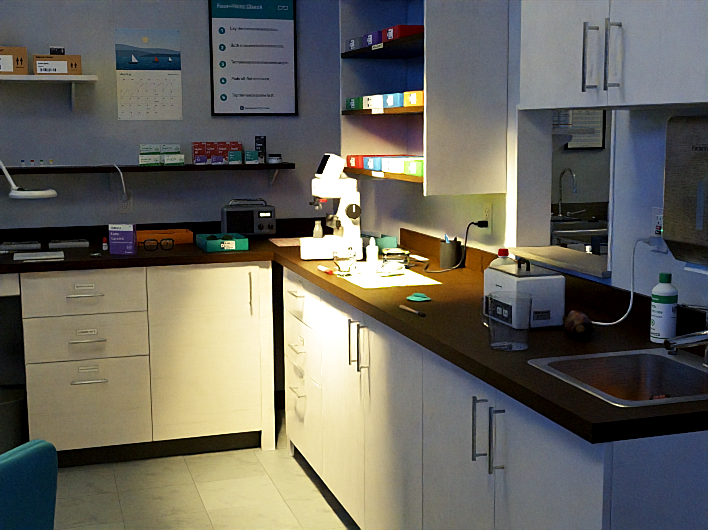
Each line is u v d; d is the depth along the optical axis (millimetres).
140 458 4246
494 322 2651
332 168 3834
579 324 2396
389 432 2912
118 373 4089
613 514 1787
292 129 4808
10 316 4497
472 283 3309
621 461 1776
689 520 1840
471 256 3625
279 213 4845
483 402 2255
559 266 2979
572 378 2053
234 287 4189
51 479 1201
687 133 2191
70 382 4035
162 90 4592
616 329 2548
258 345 4256
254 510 3670
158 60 4568
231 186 4755
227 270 4170
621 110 2670
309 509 3676
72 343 3981
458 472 2418
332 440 3530
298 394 3996
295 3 4709
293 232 4859
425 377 2603
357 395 3205
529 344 2381
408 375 2729
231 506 3711
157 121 4608
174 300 4119
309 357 3791
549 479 1967
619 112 2680
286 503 3736
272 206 4710
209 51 4637
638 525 1807
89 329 4027
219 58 4644
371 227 4802
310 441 3843
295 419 4069
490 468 2154
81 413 4065
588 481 1821
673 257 2479
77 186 4538
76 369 4035
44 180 4491
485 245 3550
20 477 1135
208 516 3617
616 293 2703
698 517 1846
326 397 3579
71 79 4191
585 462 1828
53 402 4025
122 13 4495
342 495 3439
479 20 3251
